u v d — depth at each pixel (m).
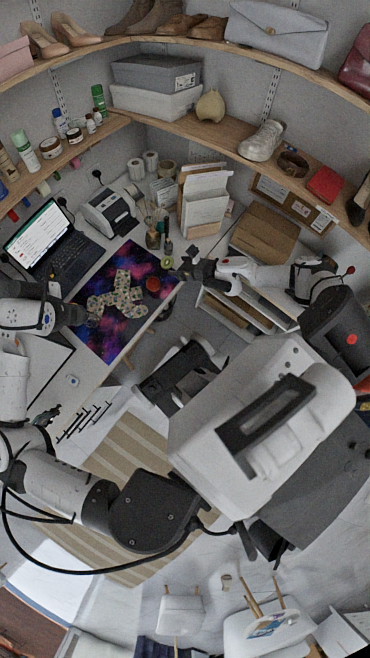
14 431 0.306
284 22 0.218
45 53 0.311
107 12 0.379
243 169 0.947
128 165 1.082
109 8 0.366
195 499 0.217
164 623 0.516
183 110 0.690
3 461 0.247
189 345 1.453
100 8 0.349
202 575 0.963
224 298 1.347
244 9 0.234
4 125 0.502
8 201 0.570
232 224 1.072
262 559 0.998
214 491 0.221
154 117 0.710
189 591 0.882
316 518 0.178
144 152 1.122
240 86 0.601
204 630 0.596
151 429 1.442
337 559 0.859
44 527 1.089
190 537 1.125
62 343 0.742
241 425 0.170
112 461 1.352
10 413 0.317
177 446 0.253
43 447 0.338
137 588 0.893
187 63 0.520
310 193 0.580
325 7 0.171
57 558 0.971
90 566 0.969
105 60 0.577
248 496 0.209
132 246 1.021
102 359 0.852
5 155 0.510
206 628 0.613
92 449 1.382
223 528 1.153
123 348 0.869
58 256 0.994
